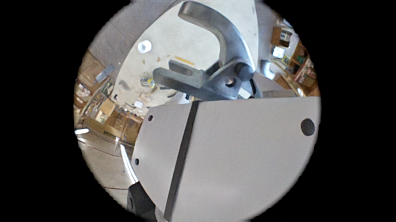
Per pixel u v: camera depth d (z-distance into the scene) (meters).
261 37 0.502
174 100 0.078
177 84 0.056
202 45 0.269
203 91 0.061
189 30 0.212
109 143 2.868
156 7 0.323
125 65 0.352
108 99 1.949
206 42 0.254
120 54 0.836
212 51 0.288
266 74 0.833
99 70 0.815
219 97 0.065
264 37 0.480
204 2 0.101
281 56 0.529
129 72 0.413
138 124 6.545
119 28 0.388
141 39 0.224
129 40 0.654
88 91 0.654
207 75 0.084
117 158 1.922
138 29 0.541
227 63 0.052
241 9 0.094
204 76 0.076
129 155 3.206
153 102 0.776
